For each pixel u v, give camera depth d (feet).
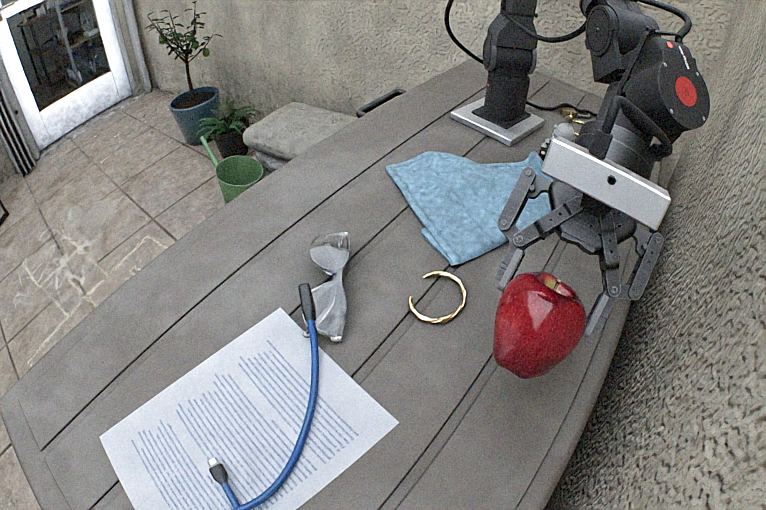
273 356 1.288
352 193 1.859
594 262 1.588
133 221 4.669
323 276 1.525
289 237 1.663
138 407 1.118
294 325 1.373
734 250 0.996
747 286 0.808
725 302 0.926
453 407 1.179
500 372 1.258
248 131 4.495
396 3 3.500
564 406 1.164
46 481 0.878
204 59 6.005
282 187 1.892
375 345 1.328
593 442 1.611
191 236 1.680
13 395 1.066
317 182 1.916
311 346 1.273
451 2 1.698
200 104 5.320
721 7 1.793
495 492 0.989
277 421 1.134
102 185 5.270
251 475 1.010
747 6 1.382
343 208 1.788
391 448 1.090
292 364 1.271
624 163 0.910
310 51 4.571
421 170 1.949
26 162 5.582
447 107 2.479
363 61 4.224
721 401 0.691
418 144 2.155
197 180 5.237
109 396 1.129
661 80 0.744
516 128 2.241
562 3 2.604
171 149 5.852
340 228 1.701
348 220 1.735
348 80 4.533
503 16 1.827
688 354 1.056
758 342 0.637
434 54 3.662
